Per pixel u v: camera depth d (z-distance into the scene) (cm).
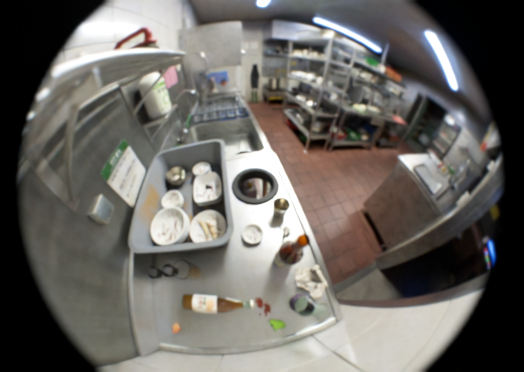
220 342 27.3
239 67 298.8
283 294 39.1
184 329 28.4
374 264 111.7
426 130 323.8
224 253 47.8
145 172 52.4
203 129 114.1
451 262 61.4
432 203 58.6
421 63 88.3
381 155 243.4
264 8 121.9
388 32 70.3
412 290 79.2
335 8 75.2
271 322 32.2
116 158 32.9
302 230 54.2
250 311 35.3
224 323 32.0
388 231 109.0
